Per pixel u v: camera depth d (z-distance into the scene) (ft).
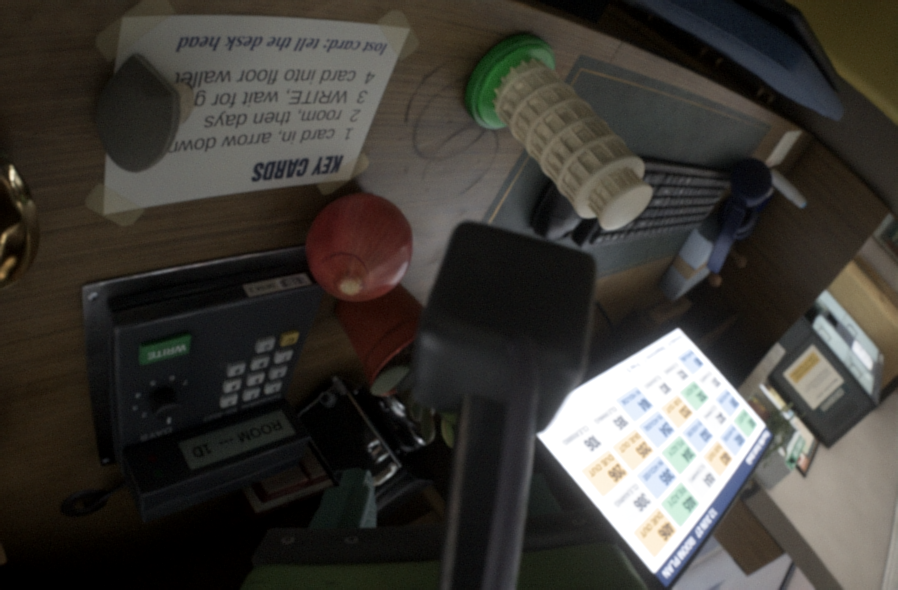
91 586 1.900
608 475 2.369
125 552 1.903
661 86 1.803
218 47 0.790
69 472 1.311
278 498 2.108
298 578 0.395
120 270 0.991
